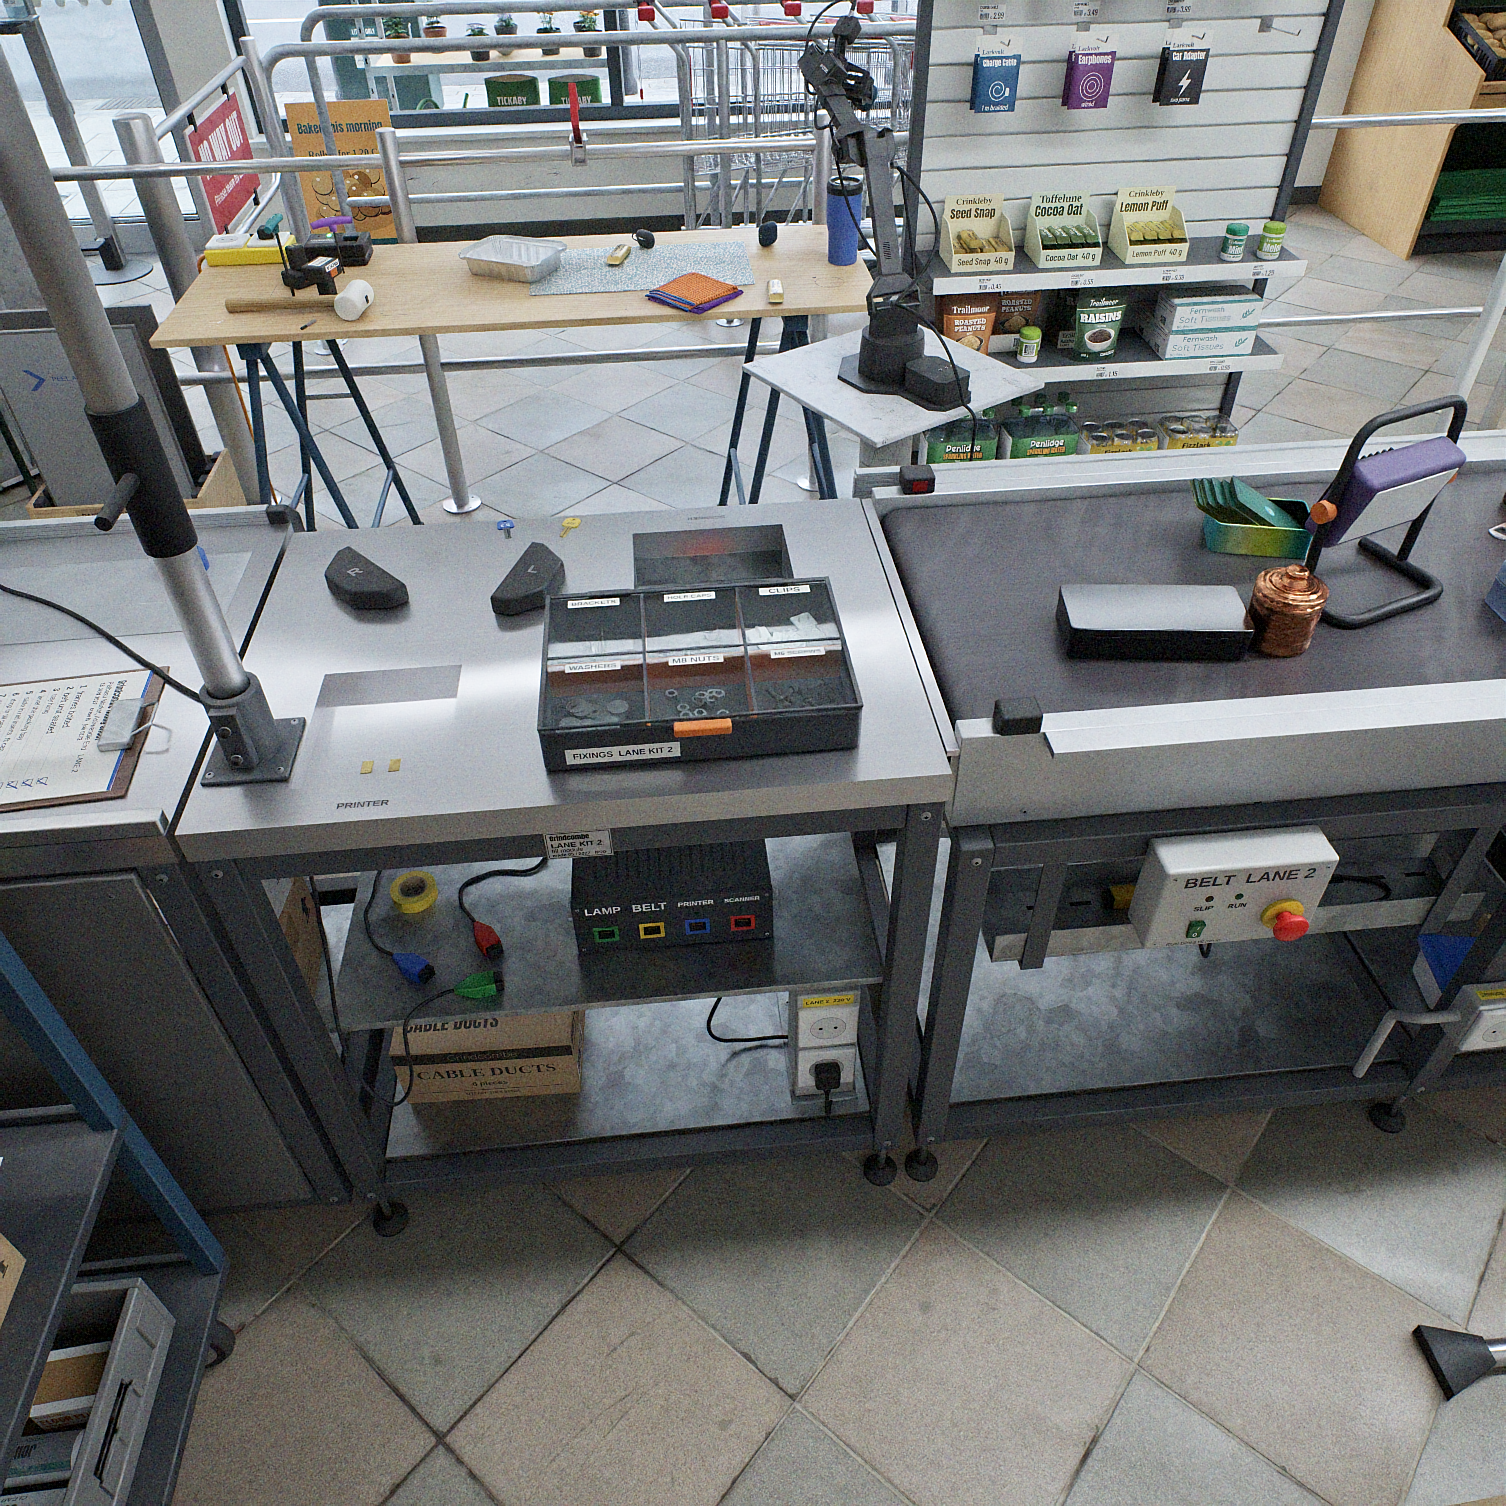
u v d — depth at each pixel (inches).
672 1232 67.68
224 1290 65.48
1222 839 51.20
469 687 52.21
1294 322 127.76
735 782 47.21
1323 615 54.93
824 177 112.61
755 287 100.91
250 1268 66.41
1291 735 47.98
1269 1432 59.30
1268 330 168.41
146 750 49.23
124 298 184.47
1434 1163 70.30
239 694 46.29
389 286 102.30
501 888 63.61
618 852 60.30
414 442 144.95
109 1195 61.30
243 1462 58.89
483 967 59.51
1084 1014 71.86
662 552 63.15
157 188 109.87
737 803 47.34
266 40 346.29
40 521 62.48
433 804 46.47
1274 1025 71.06
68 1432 52.20
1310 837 51.22
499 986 57.98
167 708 51.37
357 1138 60.80
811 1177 70.14
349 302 94.95
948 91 106.62
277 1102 57.93
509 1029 65.57
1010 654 53.48
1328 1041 70.14
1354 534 54.19
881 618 55.87
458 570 59.63
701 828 48.26
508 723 50.25
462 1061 65.30
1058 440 121.06
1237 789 51.85
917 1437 59.34
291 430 147.96
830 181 101.01
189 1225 56.28
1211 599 53.58
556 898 63.00
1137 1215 68.07
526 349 166.75
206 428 148.75
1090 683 51.77
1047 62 106.25
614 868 59.45
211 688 45.81
